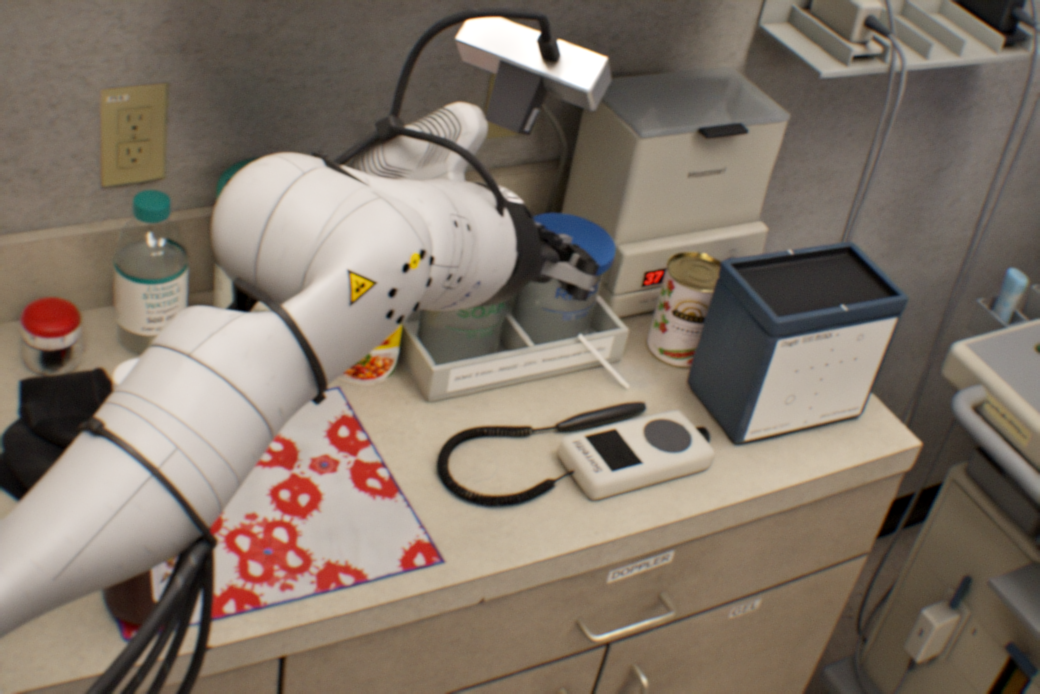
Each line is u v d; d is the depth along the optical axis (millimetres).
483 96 1587
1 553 519
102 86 1341
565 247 936
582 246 1484
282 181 632
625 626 1373
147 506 546
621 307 1594
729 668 1601
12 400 1317
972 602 1914
